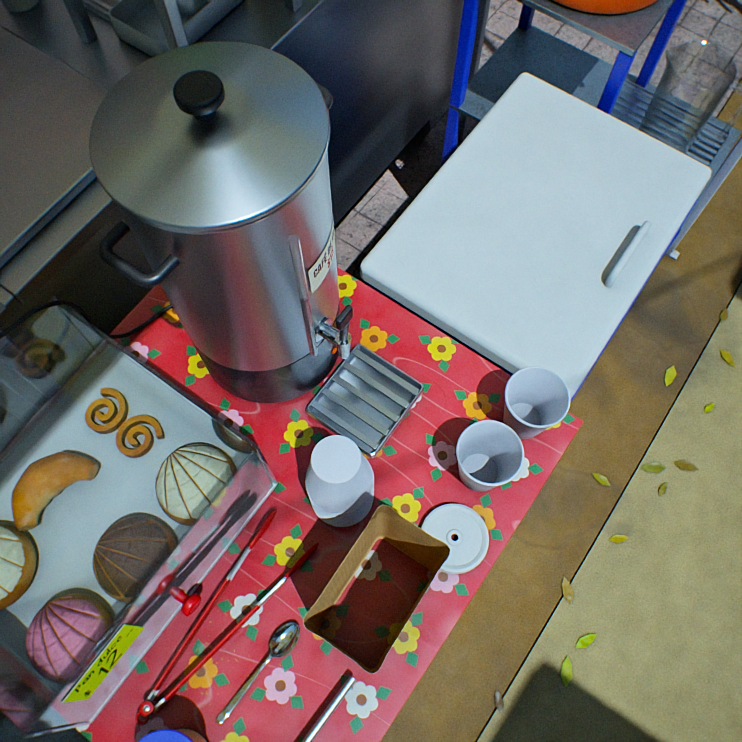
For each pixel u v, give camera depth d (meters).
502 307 1.049
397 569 0.839
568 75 1.527
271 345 0.756
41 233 0.957
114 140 0.562
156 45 1.047
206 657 0.776
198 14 1.066
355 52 1.336
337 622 0.815
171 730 0.696
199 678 0.790
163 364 0.944
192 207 0.538
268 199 0.544
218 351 0.776
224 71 0.582
